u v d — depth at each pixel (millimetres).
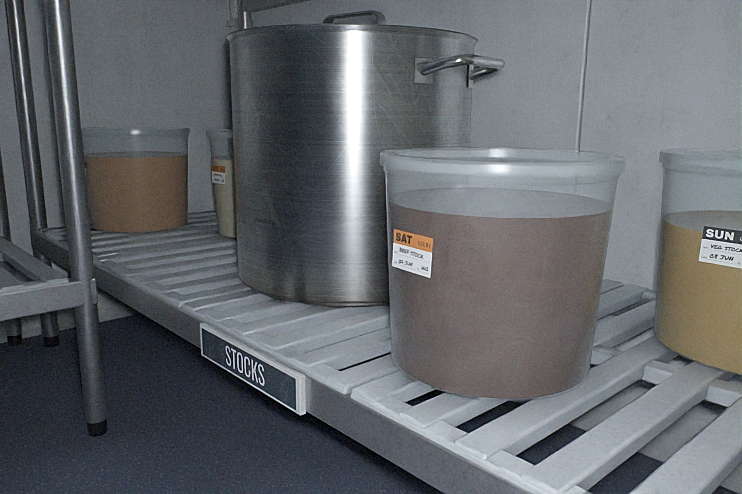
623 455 383
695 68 701
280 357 522
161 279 747
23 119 1022
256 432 825
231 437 811
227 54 1368
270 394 528
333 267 630
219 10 1338
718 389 469
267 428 835
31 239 1076
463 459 378
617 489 707
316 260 632
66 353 1085
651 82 739
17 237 1146
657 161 747
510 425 404
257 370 539
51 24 695
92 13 1168
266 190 642
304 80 596
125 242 953
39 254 1072
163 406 894
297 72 596
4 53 1083
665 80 727
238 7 1261
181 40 1293
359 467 746
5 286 709
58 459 756
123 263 822
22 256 855
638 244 779
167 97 1293
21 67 1005
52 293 741
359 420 450
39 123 1139
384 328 623
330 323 596
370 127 601
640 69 747
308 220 625
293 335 563
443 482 394
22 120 1022
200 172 1372
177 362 1052
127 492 692
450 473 388
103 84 1203
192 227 1083
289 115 609
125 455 766
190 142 1344
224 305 662
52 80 712
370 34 582
